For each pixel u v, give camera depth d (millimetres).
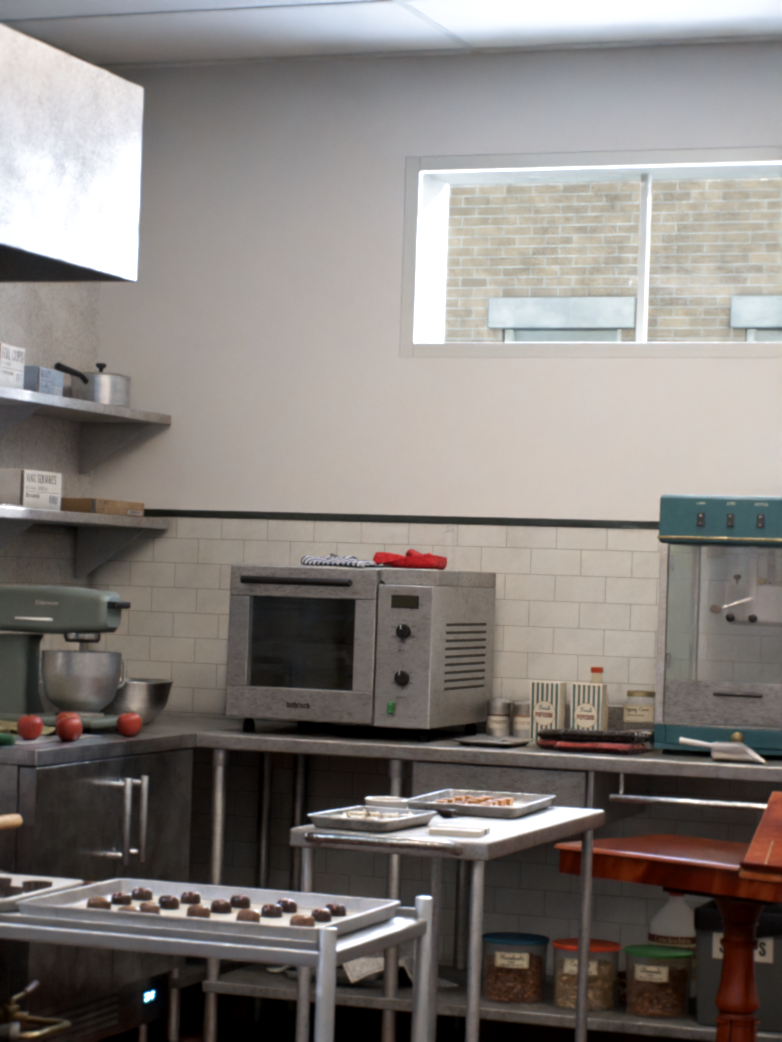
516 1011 6513
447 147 7364
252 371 7559
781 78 7023
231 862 7531
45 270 5925
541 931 7186
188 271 7644
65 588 6719
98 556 7606
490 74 7325
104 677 6674
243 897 3597
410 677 6713
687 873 5609
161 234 7680
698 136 7101
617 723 7105
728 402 7046
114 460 7711
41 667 6727
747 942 5720
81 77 5578
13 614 6762
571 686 6848
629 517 7135
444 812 5014
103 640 7705
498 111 7312
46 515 6891
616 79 7191
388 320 7411
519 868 7215
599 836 7136
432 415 7353
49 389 7014
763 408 7010
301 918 3414
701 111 7100
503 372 7281
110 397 7379
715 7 6658
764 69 7041
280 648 7163
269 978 6903
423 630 6705
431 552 7341
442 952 7289
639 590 7118
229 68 7618
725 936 5746
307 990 4718
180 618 7616
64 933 3372
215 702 7566
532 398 7248
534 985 6636
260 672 6912
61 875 6113
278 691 6840
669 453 7100
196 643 7595
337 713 6778
